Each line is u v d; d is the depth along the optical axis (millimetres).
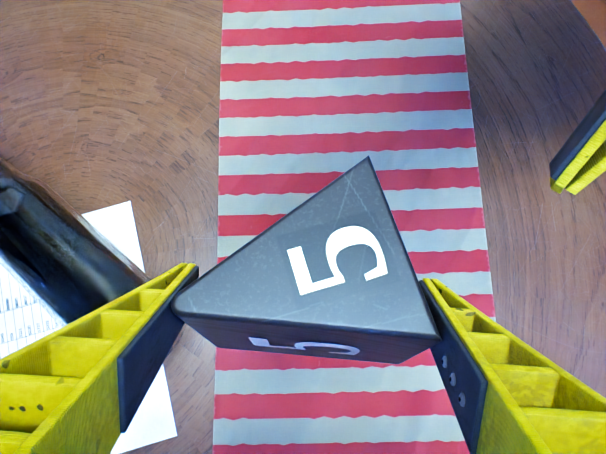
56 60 487
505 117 454
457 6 483
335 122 458
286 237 111
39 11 501
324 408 397
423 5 485
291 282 107
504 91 460
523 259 421
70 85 479
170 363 412
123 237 440
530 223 428
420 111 458
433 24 479
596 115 83
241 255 110
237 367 408
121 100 473
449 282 418
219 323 109
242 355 410
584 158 83
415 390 398
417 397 397
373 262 109
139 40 489
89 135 466
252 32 485
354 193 116
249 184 447
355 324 104
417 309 105
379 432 391
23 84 482
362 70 470
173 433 398
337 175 445
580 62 464
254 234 435
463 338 95
